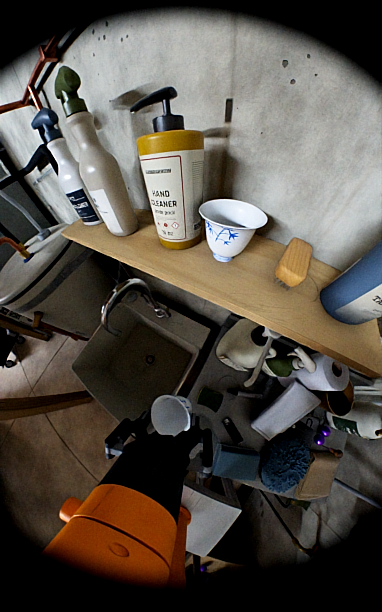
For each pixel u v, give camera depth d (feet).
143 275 2.238
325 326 0.381
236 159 0.441
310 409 0.884
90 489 1.832
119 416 1.439
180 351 2.767
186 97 0.281
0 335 3.453
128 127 0.461
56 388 3.667
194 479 2.223
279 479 0.662
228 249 0.465
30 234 2.061
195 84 0.227
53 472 1.911
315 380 0.854
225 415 1.258
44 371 3.993
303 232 0.529
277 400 1.054
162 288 2.256
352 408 0.743
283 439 0.938
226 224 0.549
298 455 0.765
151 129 0.448
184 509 0.726
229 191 0.585
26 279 1.047
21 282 1.024
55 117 0.286
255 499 1.521
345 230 0.384
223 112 0.296
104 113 0.400
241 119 0.295
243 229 0.353
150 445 0.350
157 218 0.518
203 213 0.435
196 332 1.978
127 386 2.402
